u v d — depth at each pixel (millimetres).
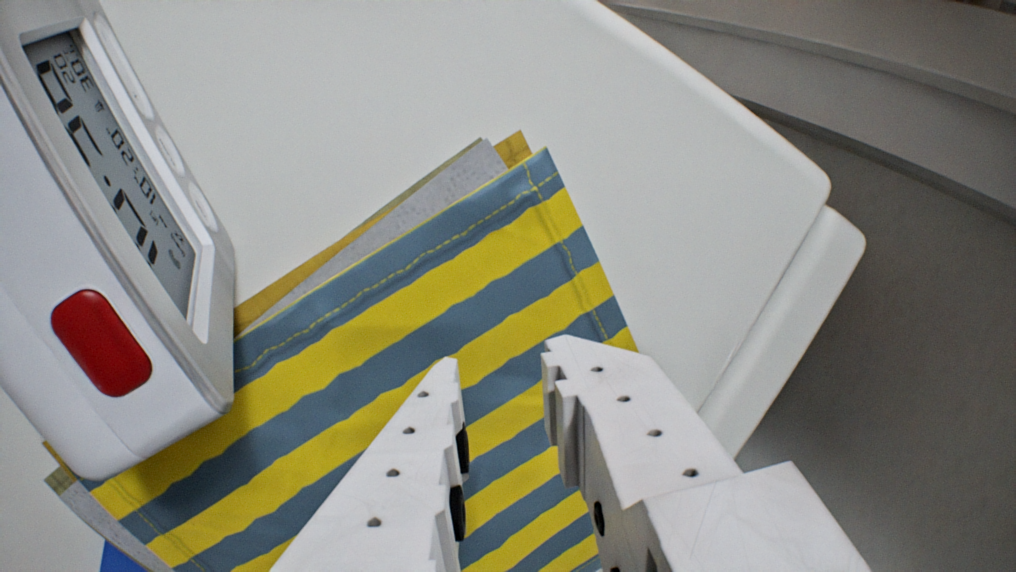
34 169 92
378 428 235
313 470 232
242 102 183
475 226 217
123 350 107
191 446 212
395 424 102
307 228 204
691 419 95
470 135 210
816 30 393
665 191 241
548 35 204
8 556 210
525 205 220
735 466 84
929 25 315
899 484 331
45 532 212
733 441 310
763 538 61
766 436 423
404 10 188
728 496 66
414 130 203
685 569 59
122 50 161
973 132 315
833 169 445
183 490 215
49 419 108
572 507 283
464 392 241
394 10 187
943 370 332
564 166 224
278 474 227
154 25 165
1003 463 282
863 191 418
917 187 381
